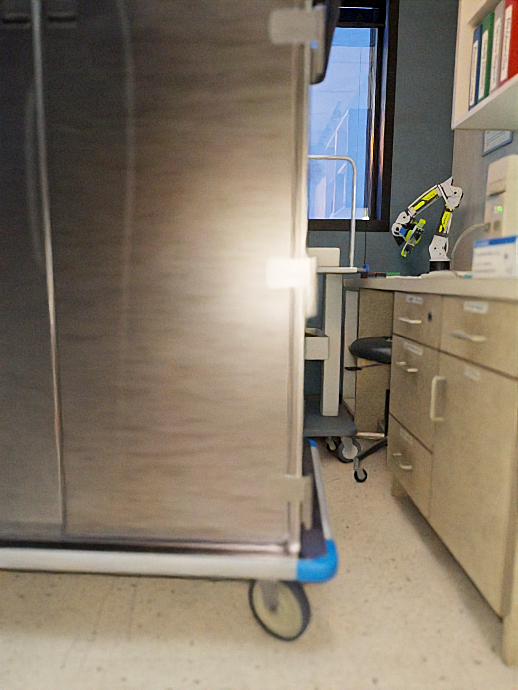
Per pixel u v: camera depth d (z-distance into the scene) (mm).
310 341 1835
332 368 1990
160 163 828
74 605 1057
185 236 843
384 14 2374
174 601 1073
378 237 2505
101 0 797
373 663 904
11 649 930
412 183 2470
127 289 862
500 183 1177
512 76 1388
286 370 867
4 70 821
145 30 800
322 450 2028
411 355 1364
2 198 852
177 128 819
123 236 850
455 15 2362
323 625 1002
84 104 822
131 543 916
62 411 902
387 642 956
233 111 810
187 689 843
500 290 878
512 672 886
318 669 889
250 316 857
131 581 1142
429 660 912
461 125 1632
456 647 945
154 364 879
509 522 859
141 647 938
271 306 852
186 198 834
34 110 828
